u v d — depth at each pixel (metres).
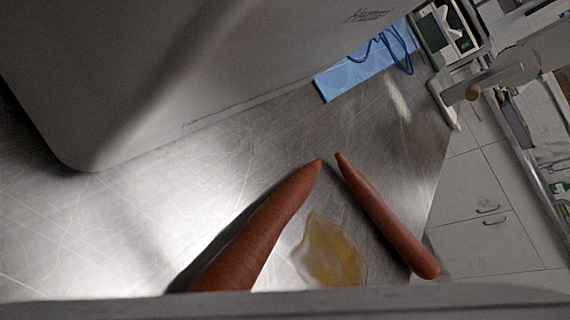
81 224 0.139
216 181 0.200
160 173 0.175
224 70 0.099
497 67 0.628
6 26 0.105
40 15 0.091
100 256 0.140
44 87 0.108
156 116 0.104
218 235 0.186
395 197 0.378
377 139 0.403
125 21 0.073
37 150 0.138
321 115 0.324
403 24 0.761
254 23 0.076
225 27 0.071
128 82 0.085
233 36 0.076
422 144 0.528
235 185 0.209
